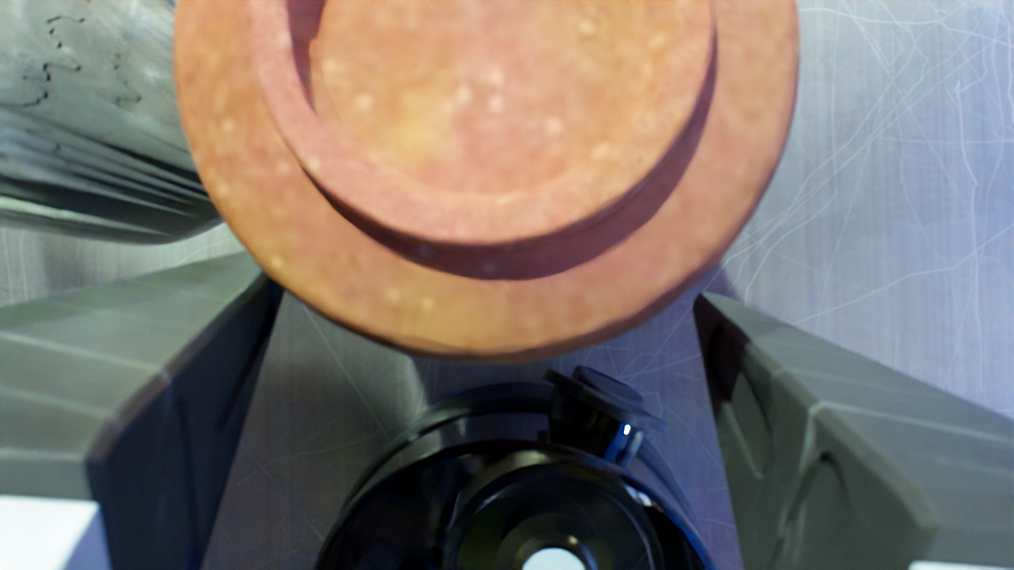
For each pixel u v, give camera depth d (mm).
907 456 67
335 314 79
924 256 167
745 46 76
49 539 50
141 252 170
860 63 169
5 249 170
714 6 71
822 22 169
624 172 70
